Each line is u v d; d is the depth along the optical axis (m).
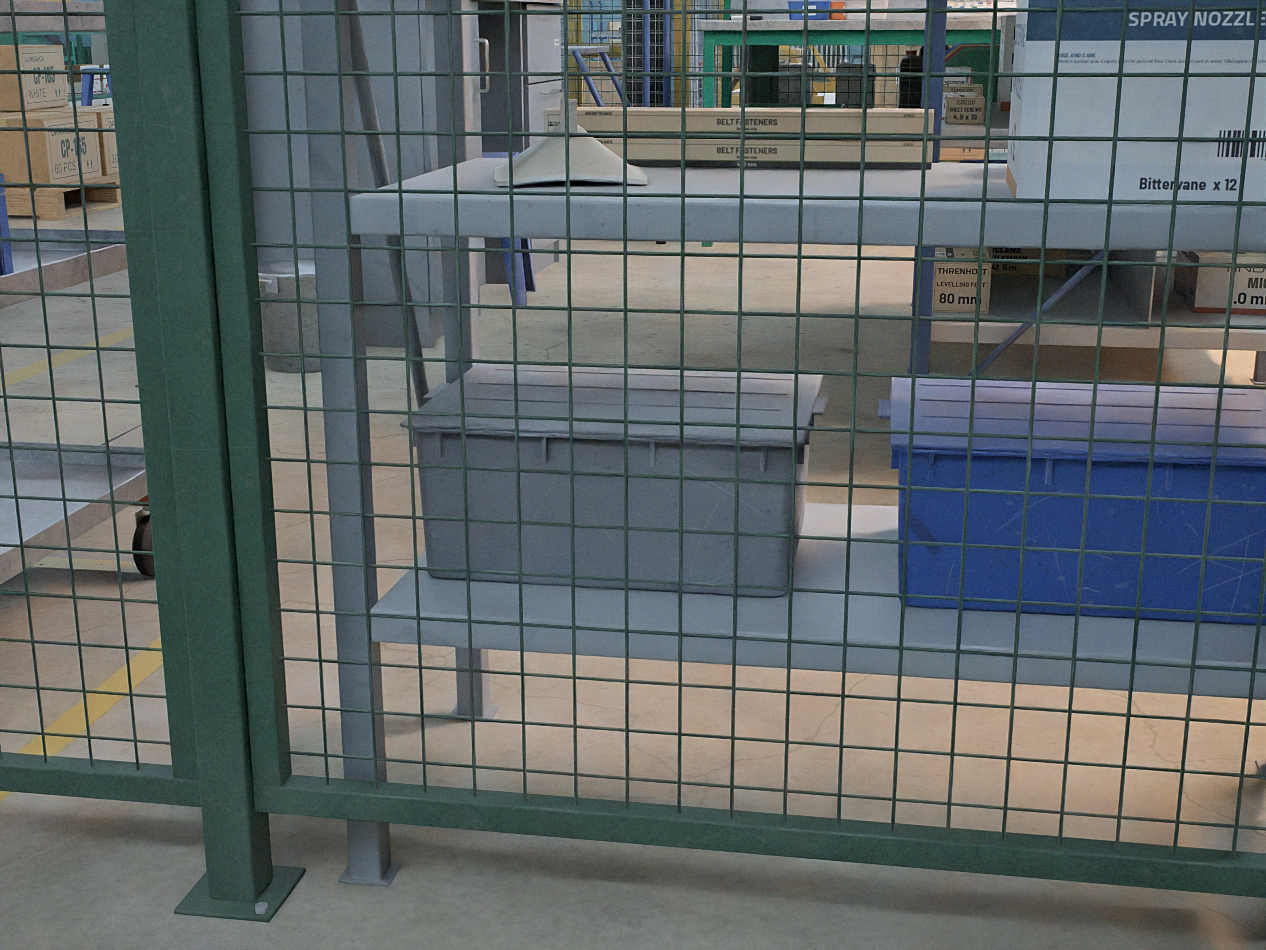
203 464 1.483
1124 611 1.530
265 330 4.031
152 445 1.498
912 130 1.684
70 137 7.330
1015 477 1.507
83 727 2.015
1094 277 3.560
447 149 1.840
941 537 1.536
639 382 1.764
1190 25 1.254
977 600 1.414
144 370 1.478
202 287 1.435
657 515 1.583
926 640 1.484
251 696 1.552
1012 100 1.516
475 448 1.595
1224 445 1.340
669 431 1.554
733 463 1.553
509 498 1.606
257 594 1.521
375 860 1.642
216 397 1.463
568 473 1.449
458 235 1.404
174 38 1.377
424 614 1.559
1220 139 1.276
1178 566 1.508
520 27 5.156
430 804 1.550
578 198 1.438
